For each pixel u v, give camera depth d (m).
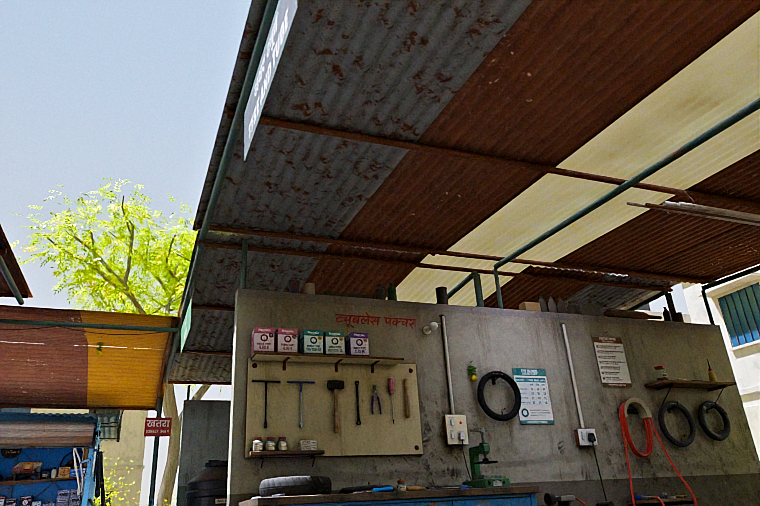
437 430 4.243
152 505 6.577
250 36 2.488
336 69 2.724
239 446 3.734
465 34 2.538
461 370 4.501
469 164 3.565
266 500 3.093
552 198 4.017
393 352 4.361
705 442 5.056
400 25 2.472
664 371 5.206
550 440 4.535
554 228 4.309
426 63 2.703
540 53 2.685
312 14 2.383
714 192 4.066
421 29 2.488
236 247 4.483
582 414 4.729
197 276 4.982
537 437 4.505
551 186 3.881
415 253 4.892
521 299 6.010
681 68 2.814
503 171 3.658
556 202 4.086
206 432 7.459
